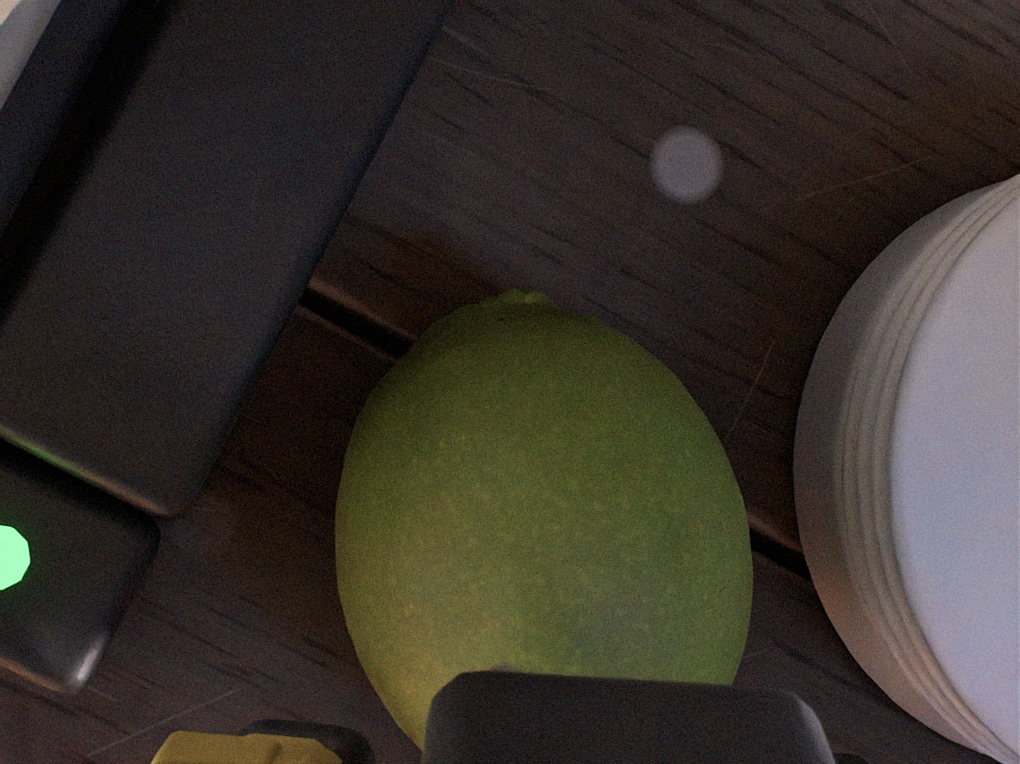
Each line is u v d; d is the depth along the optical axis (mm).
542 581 311
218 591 364
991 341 336
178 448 312
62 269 309
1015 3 397
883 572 350
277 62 316
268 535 366
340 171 318
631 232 380
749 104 385
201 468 314
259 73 315
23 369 308
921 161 393
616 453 316
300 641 367
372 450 329
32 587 317
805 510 377
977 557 334
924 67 393
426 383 326
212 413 314
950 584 336
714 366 384
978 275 340
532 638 312
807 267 388
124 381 311
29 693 357
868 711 390
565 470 314
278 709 366
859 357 364
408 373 332
